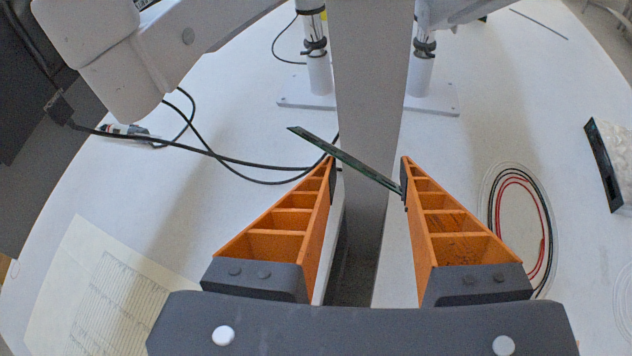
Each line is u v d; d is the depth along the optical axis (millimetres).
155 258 440
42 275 435
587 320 286
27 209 221
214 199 493
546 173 439
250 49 762
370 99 266
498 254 87
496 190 437
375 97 262
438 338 56
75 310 389
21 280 429
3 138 159
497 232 394
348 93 266
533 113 522
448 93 556
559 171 437
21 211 213
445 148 496
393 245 412
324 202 135
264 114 596
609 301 289
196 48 159
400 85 242
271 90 638
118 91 123
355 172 385
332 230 437
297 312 67
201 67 749
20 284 423
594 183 409
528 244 377
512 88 570
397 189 159
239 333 62
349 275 1190
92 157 615
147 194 519
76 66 97
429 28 397
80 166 605
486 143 492
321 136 542
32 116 189
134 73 124
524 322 54
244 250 108
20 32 141
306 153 524
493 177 451
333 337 60
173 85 147
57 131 248
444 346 54
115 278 424
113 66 112
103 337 361
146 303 396
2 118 153
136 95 132
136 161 576
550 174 437
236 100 636
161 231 469
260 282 83
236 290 83
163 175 540
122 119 139
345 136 324
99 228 488
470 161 474
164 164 557
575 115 508
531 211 406
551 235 374
